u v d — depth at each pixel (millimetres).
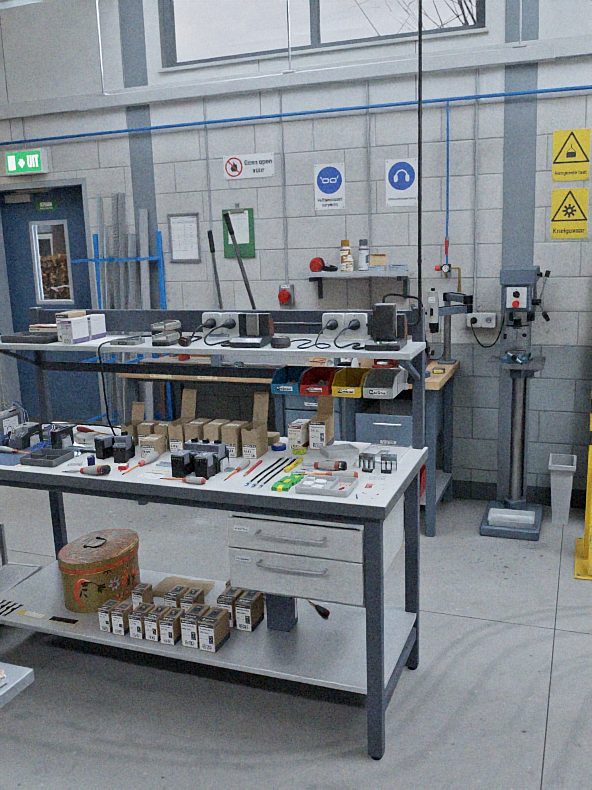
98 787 2350
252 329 2725
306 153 4704
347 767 2405
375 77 3968
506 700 2719
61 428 2926
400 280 4468
